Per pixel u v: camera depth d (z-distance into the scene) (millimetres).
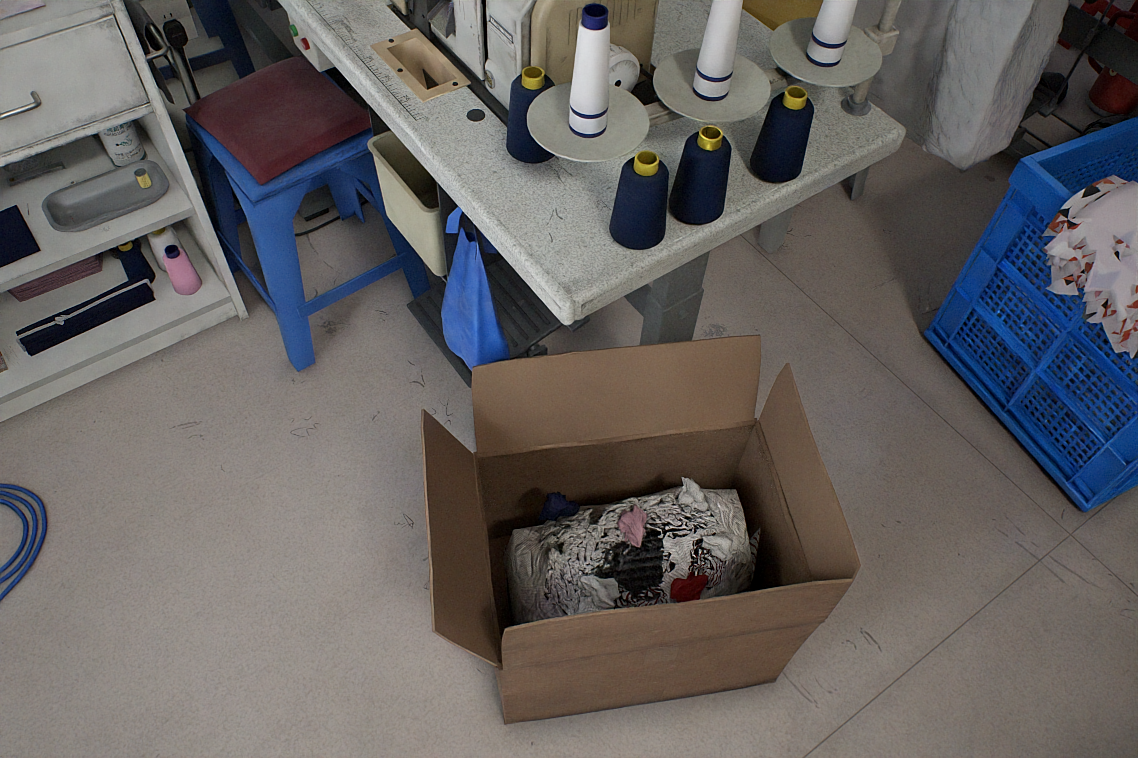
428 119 1151
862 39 1101
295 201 1570
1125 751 1454
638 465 1508
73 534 1617
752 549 1435
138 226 1613
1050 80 2401
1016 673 1523
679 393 1393
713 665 1343
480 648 1171
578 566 1342
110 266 1885
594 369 1343
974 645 1549
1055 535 1677
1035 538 1672
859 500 1707
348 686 1476
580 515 1399
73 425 1749
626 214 984
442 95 1180
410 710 1457
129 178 1667
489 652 1192
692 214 1033
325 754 1414
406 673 1491
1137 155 1697
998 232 1659
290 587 1572
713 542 1356
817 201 2183
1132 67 2039
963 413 1832
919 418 1821
